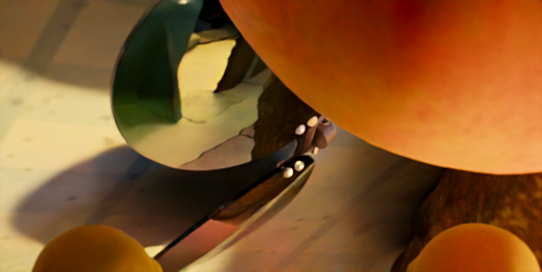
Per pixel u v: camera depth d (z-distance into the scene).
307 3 0.080
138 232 0.258
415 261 0.144
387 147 0.096
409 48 0.078
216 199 0.253
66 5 0.172
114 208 0.243
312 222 0.282
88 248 0.137
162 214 0.253
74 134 0.209
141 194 0.240
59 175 0.222
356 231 0.296
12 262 0.255
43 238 0.247
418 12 0.076
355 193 0.272
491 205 0.235
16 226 0.238
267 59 0.094
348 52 0.082
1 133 0.201
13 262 0.255
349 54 0.082
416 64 0.079
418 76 0.080
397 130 0.088
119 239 0.140
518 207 0.225
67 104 0.198
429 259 0.138
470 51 0.077
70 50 0.183
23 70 0.185
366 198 0.277
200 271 0.292
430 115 0.084
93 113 0.204
